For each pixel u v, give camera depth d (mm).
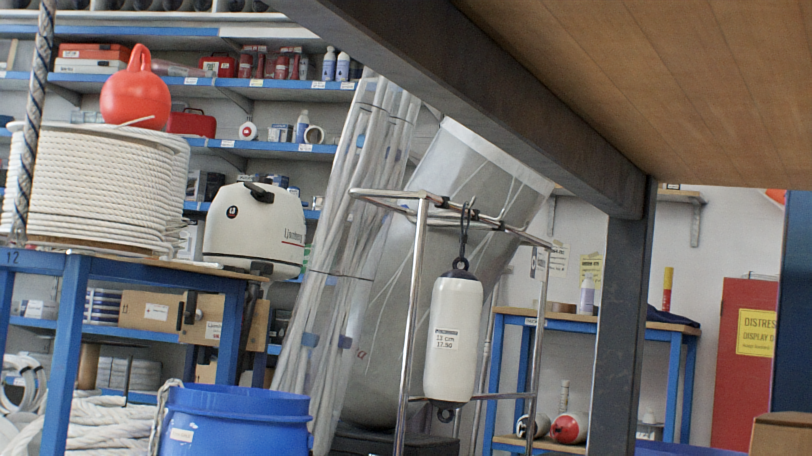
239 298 3329
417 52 613
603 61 755
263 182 3751
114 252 2712
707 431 5057
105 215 2555
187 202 5602
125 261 2824
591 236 5324
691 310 5136
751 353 4665
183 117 5855
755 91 794
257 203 3623
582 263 5323
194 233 5634
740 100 825
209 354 3676
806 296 1228
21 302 6301
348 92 5492
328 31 559
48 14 456
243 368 3604
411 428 5219
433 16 630
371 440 3824
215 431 2659
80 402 2930
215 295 3618
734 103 837
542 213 5415
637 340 1187
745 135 947
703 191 5176
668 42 694
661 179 1225
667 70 761
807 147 971
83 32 5911
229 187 3673
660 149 1050
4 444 3031
